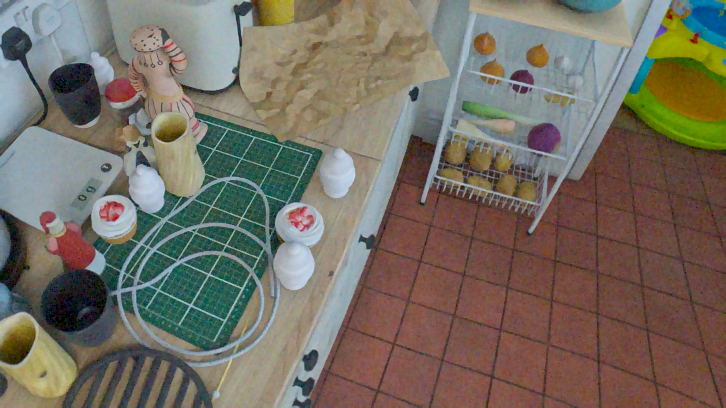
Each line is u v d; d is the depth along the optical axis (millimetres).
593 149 1589
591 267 1415
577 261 1441
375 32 1033
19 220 717
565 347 1231
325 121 850
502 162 1649
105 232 656
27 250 674
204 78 895
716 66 1548
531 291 1388
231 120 869
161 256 661
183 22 836
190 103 793
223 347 547
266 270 639
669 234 1460
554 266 1446
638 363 1167
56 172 771
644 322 1249
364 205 712
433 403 1168
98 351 554
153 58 721
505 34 1544
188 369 519
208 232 689
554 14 1152
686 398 1092
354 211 703
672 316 1252
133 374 515
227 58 888
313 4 1142
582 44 1424
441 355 1273
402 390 1208
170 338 567
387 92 894
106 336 546
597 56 1418
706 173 1635
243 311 590
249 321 582
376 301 1439
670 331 1221
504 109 1704
